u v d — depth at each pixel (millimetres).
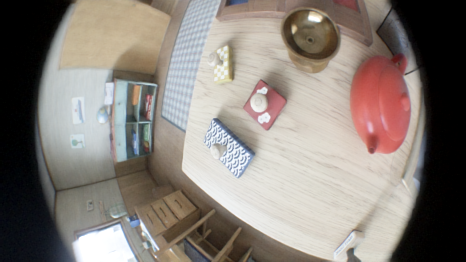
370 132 53
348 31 68
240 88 166
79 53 468
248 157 155
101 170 1281
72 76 490
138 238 959
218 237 1278
